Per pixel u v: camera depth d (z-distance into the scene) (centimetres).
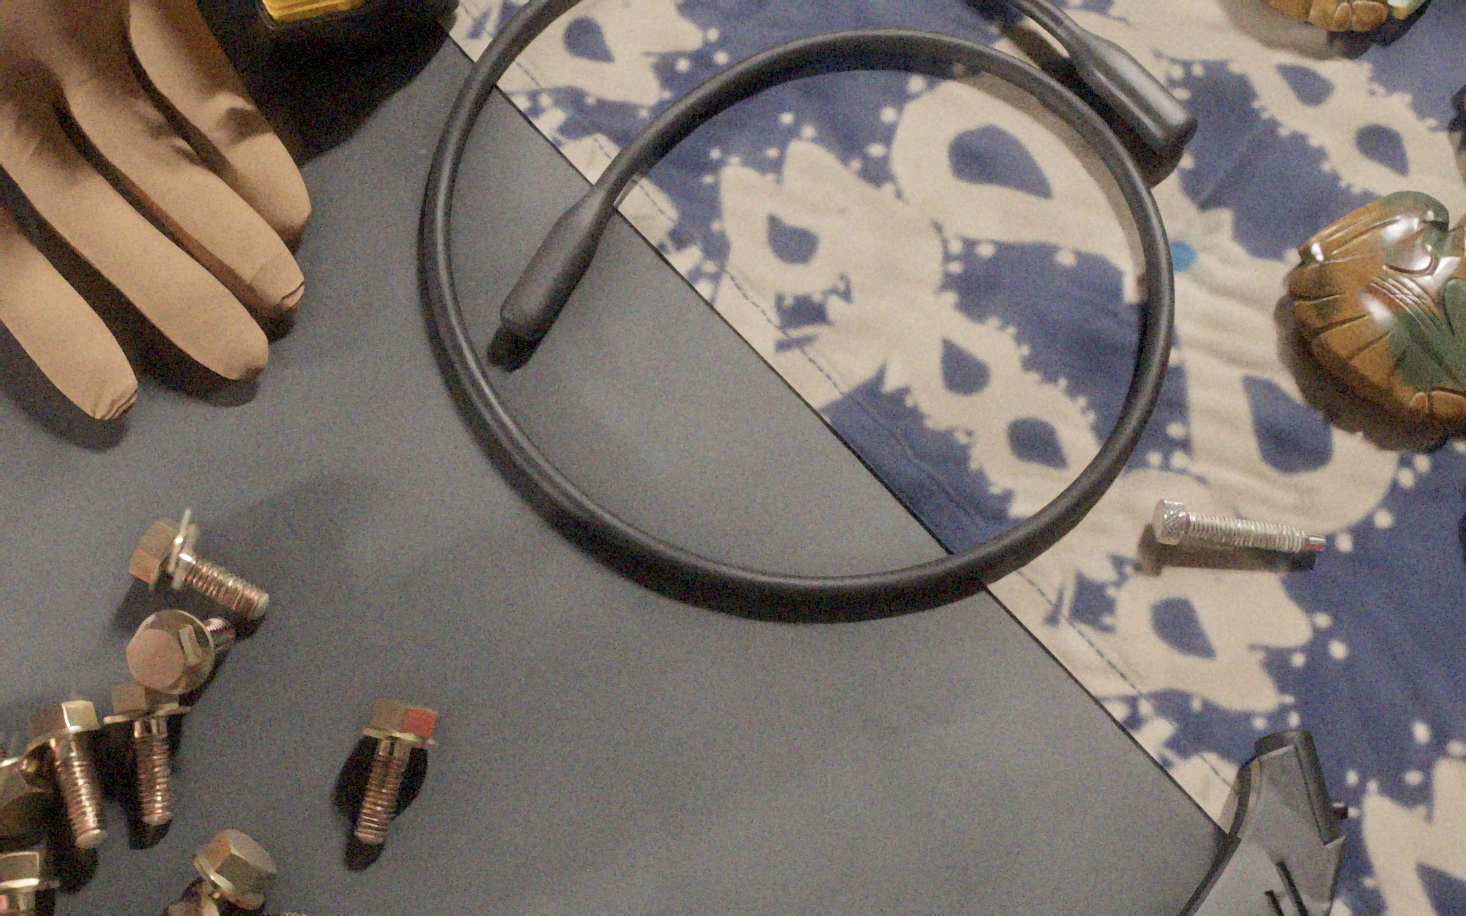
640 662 37.5
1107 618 37.7
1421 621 37.6
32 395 40.0
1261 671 37.2
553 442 39.4
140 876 35.9
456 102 42.2
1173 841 35.9
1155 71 42.9
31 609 38.1
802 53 42.6
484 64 42.4
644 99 42.7
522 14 43.0
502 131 42.5
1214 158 42.0
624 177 41.1
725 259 41.1
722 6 43.8
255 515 38.8
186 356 40.3
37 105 40.6
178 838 36.2
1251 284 40.7
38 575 38.4
